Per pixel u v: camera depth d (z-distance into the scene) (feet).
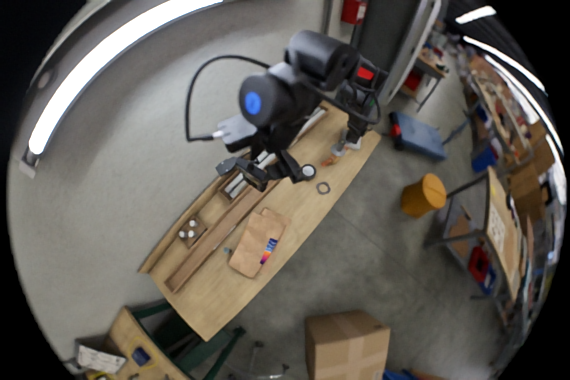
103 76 0.351
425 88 8.089
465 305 3.545
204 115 1.202
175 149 1.181
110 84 0.423
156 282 1.660
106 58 0.226
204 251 1.829
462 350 2.512
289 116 0.609
